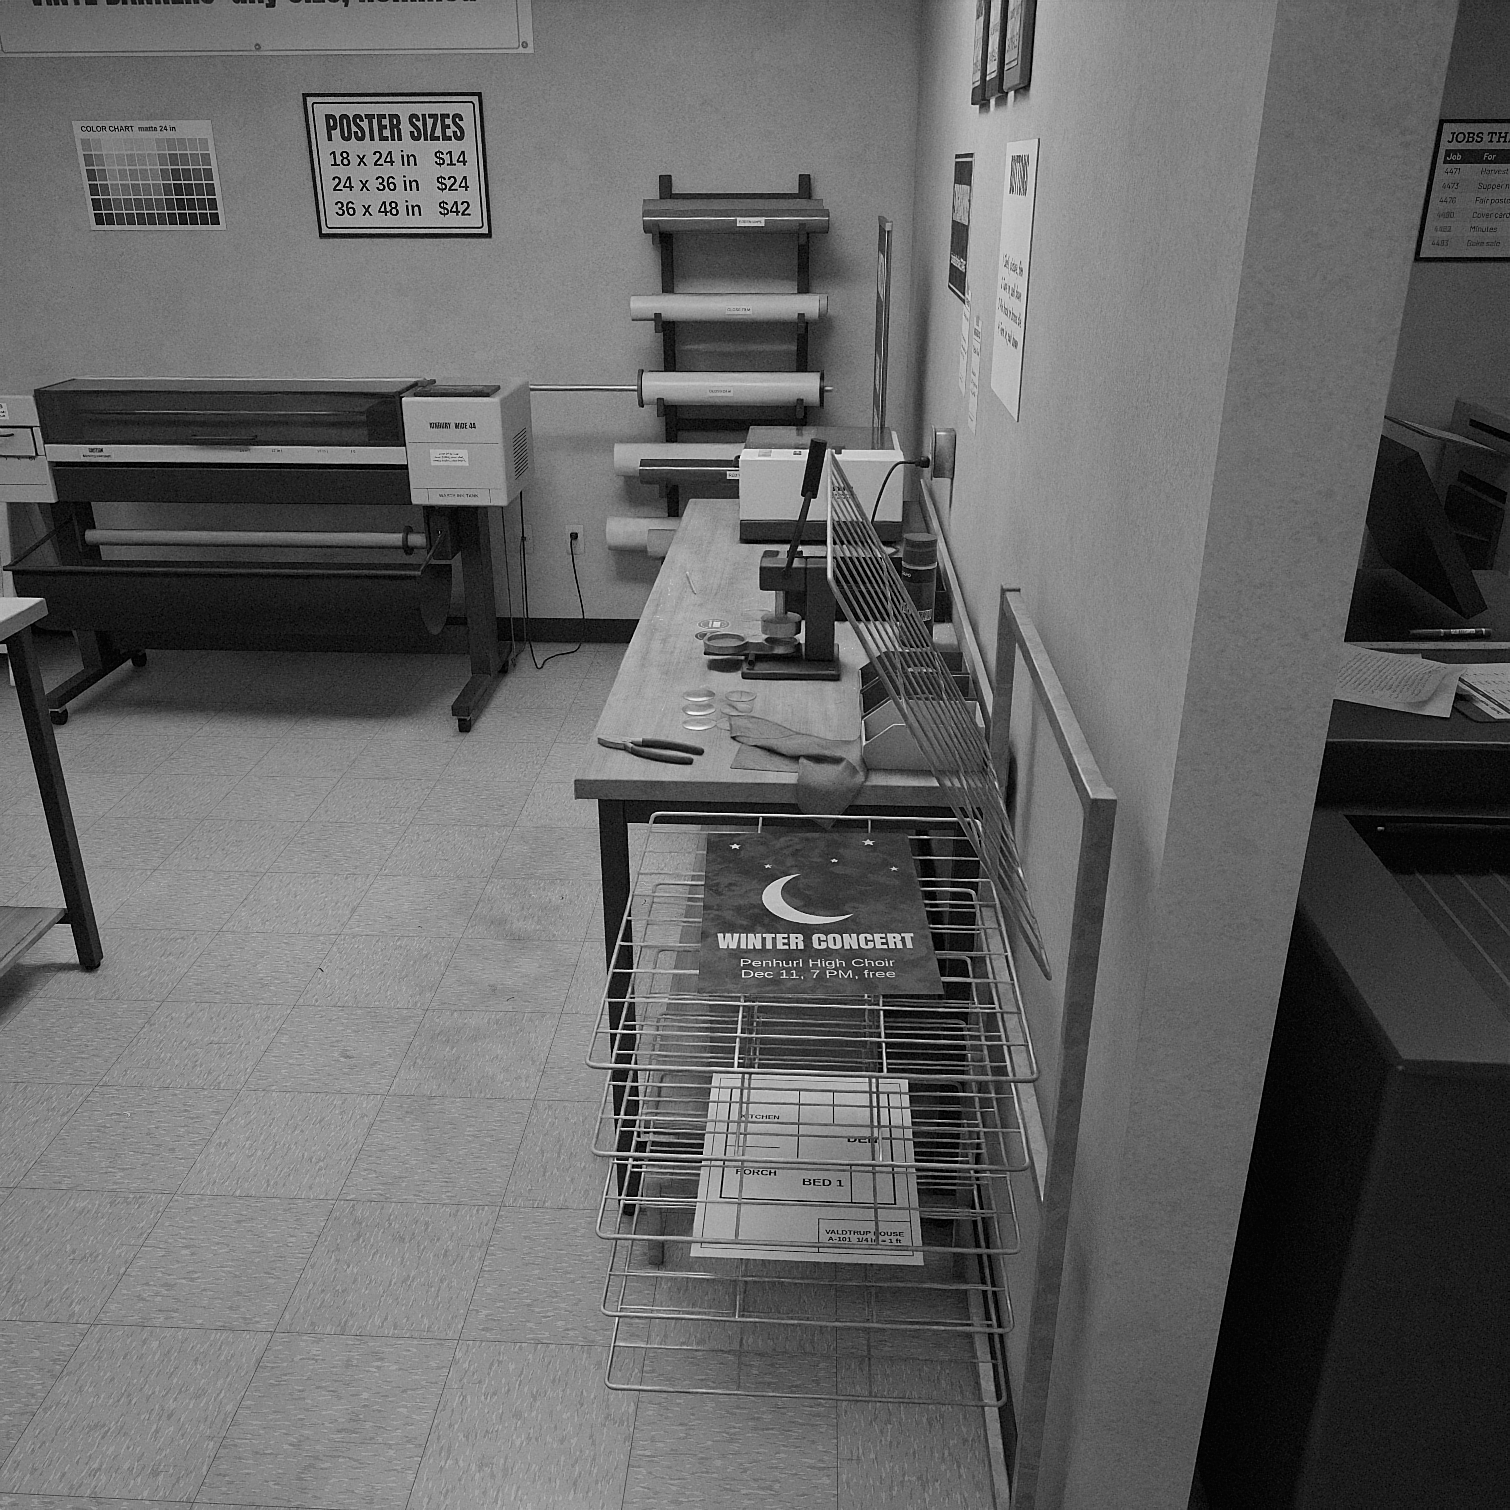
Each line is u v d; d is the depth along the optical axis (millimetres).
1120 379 1370
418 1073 2817
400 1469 1960
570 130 4641
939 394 3495
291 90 4641
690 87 4567
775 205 4533
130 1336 2185
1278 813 1145
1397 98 929
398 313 4914
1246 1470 1675
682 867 3642
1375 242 966
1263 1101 1639
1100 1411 1426
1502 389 4801
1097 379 1485
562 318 4888
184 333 4985
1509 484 4305
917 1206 1698
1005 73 2171
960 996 2207
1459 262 4646
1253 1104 1263
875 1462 1968
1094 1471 1462
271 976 3157
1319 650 1087
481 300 4879
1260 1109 1649
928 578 2552
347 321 4935
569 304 4868
